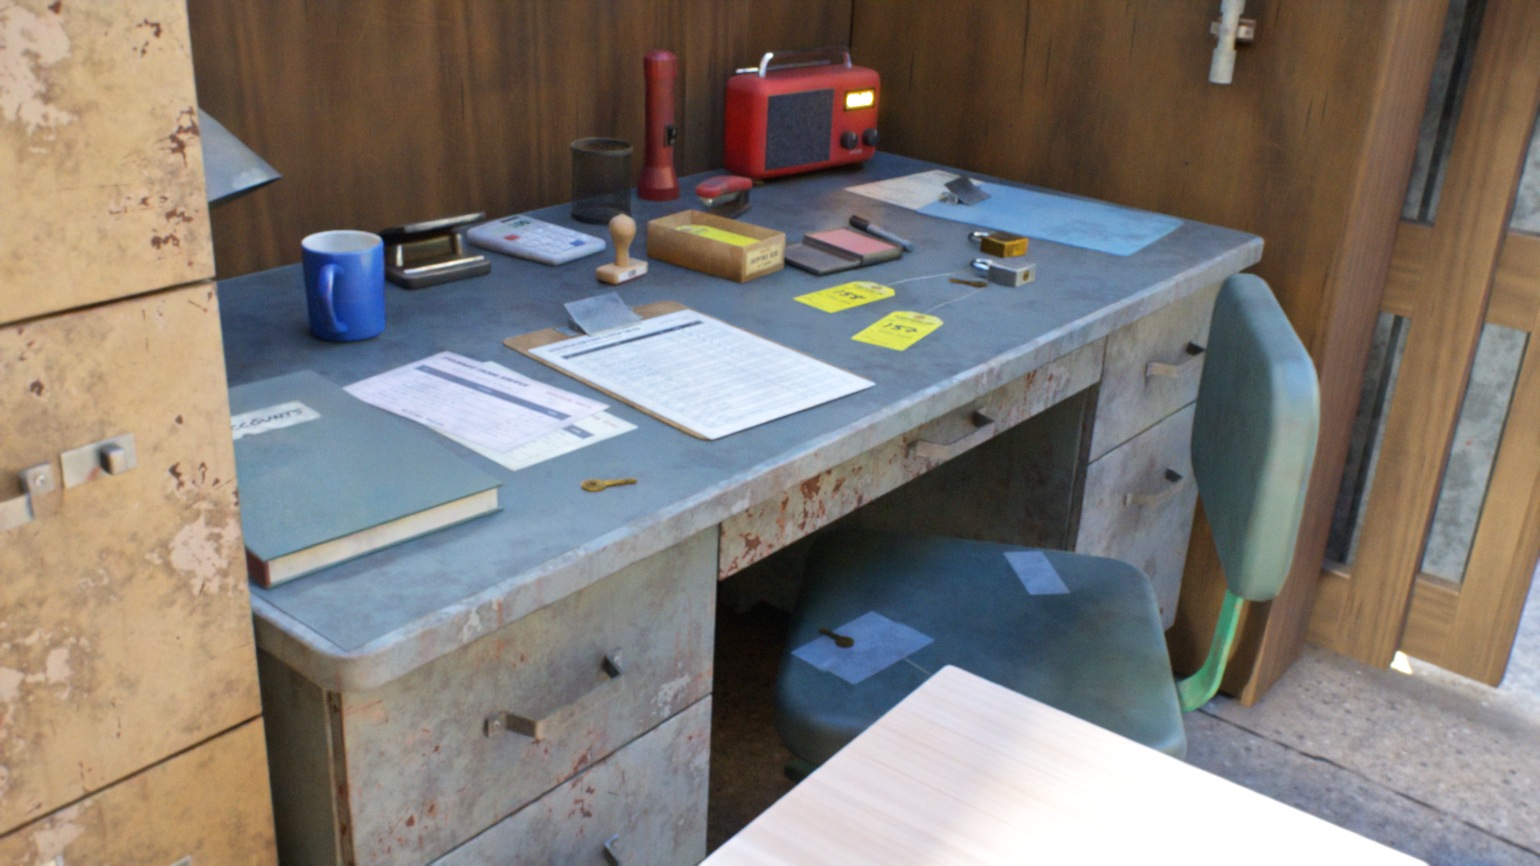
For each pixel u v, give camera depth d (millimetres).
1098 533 1938
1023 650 1547
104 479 864
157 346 865
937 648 1543
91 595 879
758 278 1740
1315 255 2025
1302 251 2035
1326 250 2013
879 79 2229
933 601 1634
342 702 994
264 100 1635
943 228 1986
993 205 2100
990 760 997
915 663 1514
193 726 965
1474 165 2068
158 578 912
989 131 2305
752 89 2079
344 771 1018
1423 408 2209
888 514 2087
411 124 1797
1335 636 2406
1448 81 2096
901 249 1837
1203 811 957
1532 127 2107
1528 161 2123
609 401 1369
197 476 912
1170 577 2207
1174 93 2092
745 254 1708
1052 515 1904
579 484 1203
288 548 1031
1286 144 2008
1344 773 2147
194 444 904
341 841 1051
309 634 976
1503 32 1998
